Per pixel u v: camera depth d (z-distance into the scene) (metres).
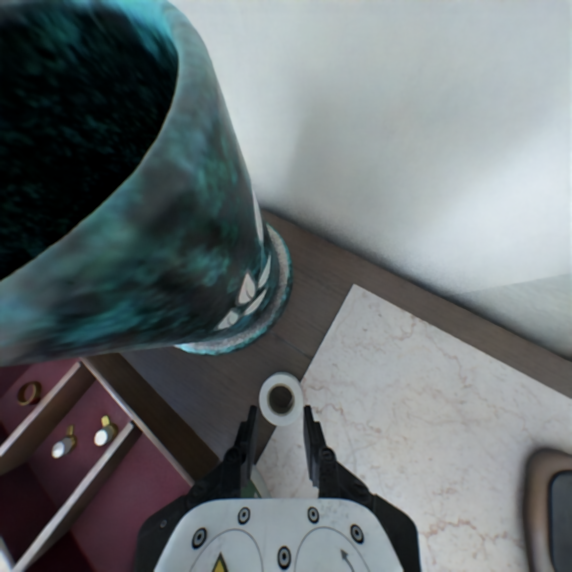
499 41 0.068
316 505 0.079
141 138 0.087
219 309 0.070
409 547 0.075
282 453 0.178
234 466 0.102
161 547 0.075
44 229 0.081
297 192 0.210
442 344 0.192
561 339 0.184
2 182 0.069
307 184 0.190
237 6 0.099
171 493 0.138
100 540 0.134
